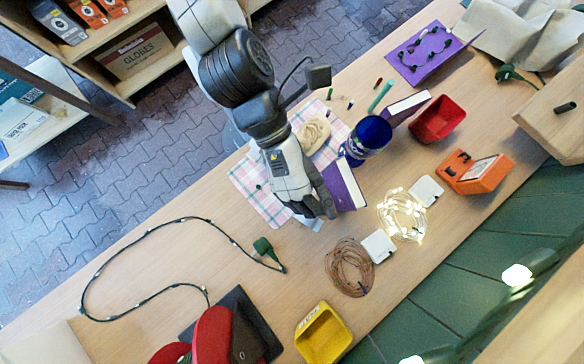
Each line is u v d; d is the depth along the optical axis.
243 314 0.446
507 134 0.545
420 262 0.488
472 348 0.080
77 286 0.482
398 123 0.507
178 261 0.491
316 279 0.482
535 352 0.073
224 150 1.478
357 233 0.501
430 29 0.602
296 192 0.302
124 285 0.482
